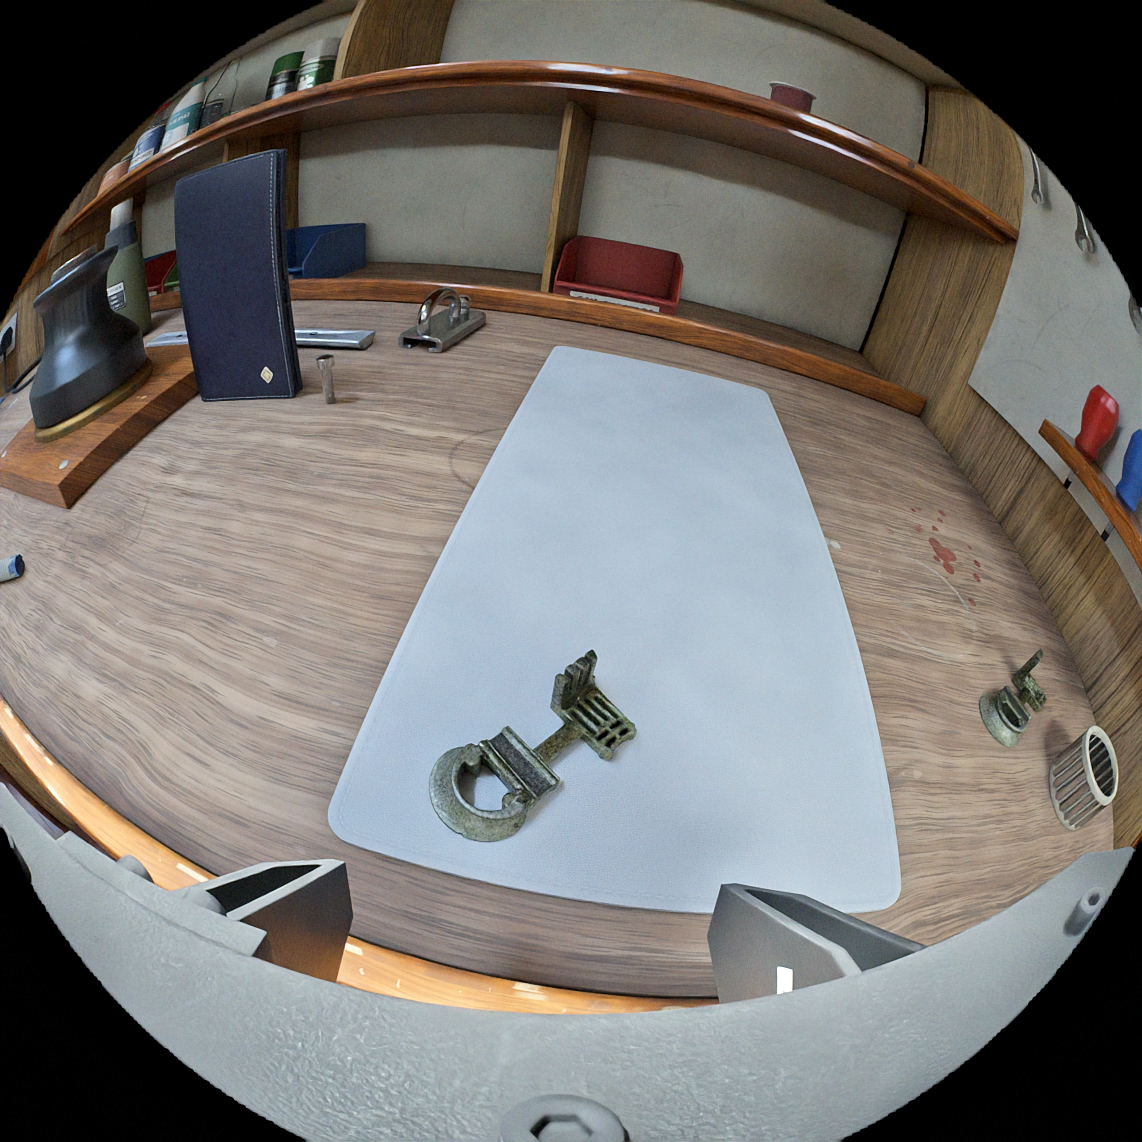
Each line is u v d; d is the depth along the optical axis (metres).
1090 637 0.226
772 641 0.213
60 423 0.229
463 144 0.547
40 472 0.203
